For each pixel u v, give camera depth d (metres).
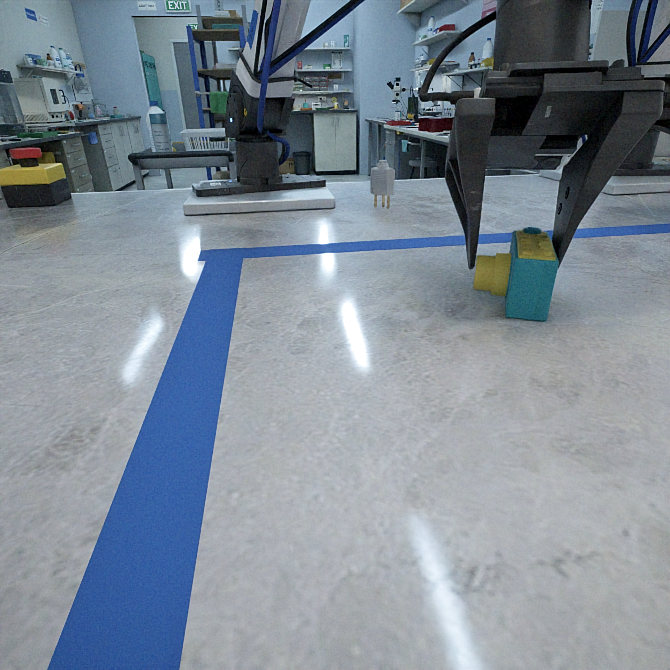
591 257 0.428
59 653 0.126
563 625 0.131
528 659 0.123
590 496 0.173
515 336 0.289
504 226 0.536
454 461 0.190
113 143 5.670
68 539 0.159
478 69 3.881
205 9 6.307
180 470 0.188
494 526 0.161
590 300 0.338
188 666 0.123
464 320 0.311
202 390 0.240
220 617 0.134
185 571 0.147
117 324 0.314
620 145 0.260
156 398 0.234
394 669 0.121
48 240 0.513
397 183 0.824
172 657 0.124
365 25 6.066
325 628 0.131
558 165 0.375
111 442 0.204
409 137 4.187
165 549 0.154
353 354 0.272
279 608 0.136
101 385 0.246
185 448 0.200
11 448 0.202
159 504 0.172
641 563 0.147
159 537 0.159
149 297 0.357
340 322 0.311
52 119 4.596
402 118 5.795
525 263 0.293
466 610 0.135
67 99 5.554
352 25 6.603
